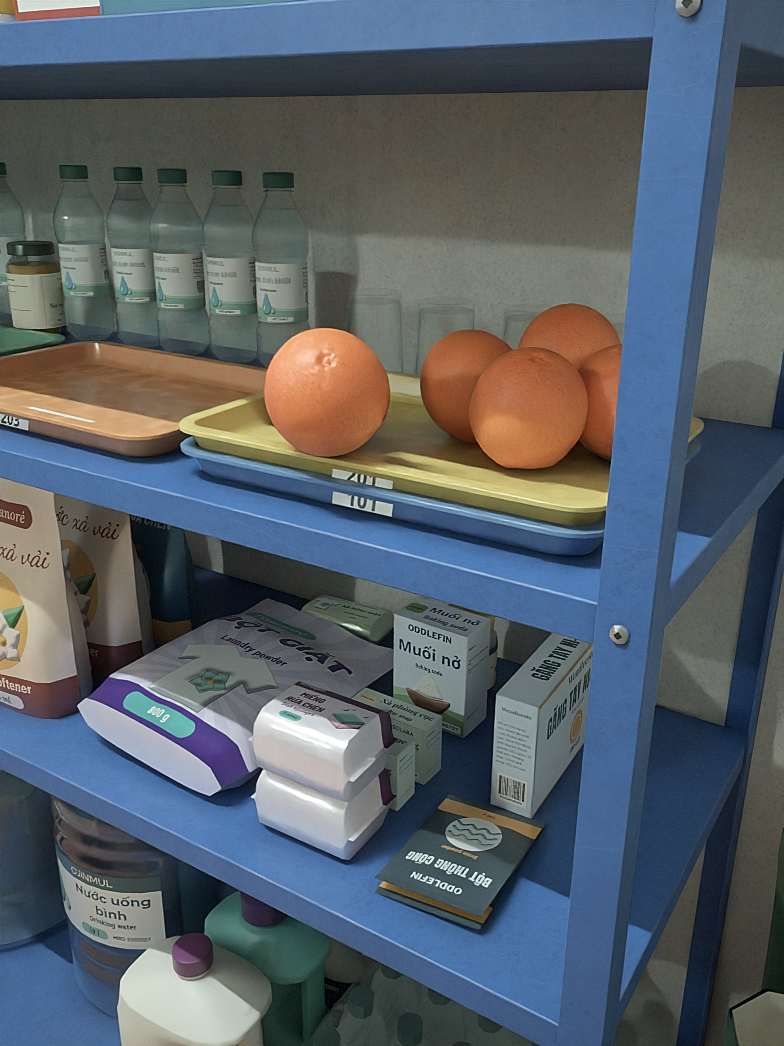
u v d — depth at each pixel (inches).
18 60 26.36
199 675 38.43
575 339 29.40
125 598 41.99
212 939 45.69
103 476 29.93
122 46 24.30
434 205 40.47
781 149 32.93
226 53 22.71
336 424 24.75
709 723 40.54
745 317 35.20
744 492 28.96
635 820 23.88
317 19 21.18
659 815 34.98
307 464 27.26
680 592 23.65
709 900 43.53
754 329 35.16
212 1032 39.62
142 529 45.19
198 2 23.84
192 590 46.17
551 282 38.75
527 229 38.61
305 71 26.48
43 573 38.44
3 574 39.33
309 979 44.49
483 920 29.79
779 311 34.53
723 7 16.81
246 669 39.05
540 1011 27.10
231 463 28.21
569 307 30.09
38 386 39.81
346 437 25.18
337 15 20.90
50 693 39.73
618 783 22.97
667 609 22.86
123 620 42.25
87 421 34.90
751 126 33.20
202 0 23.76
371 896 31.10
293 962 44.06
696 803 35.64
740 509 28.02
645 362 19.46
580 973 25.47
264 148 44.16
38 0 27.97
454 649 38.15
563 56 21.11
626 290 37.23
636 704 22.03
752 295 34.85
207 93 40.34
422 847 32.45
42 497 37.61
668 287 18.76
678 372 19.16
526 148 37.62
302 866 32.35
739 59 21.74
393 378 35.74
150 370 42.32
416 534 25.64
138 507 29.47
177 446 32.08
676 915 45.04
